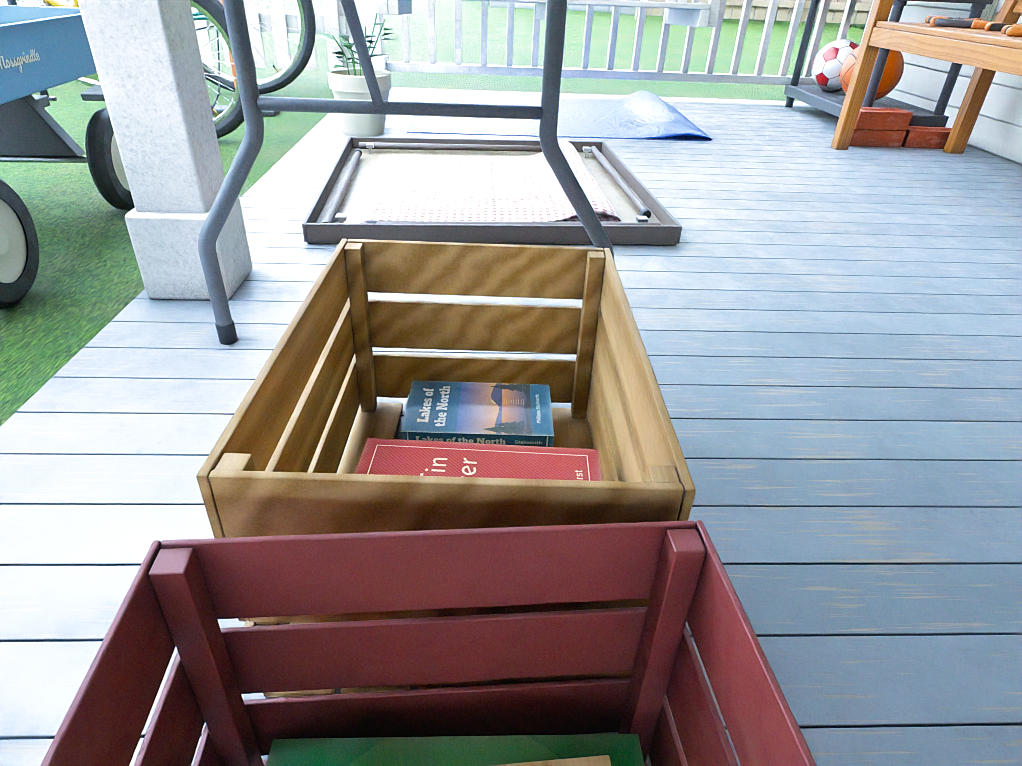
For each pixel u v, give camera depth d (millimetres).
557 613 439
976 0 2371
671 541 392
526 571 410
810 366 1067
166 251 1134
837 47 2915
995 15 2476
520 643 450
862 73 2311
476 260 799
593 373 855
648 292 1292
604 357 763
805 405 969
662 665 444
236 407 911
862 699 574
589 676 539
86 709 296
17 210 1139
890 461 863
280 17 3192
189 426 871
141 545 693
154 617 365
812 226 1677
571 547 402
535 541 396
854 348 1126
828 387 1014
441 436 738
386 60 3121
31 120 1463
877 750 537
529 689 481
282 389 565
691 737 416
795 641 622
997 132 2459
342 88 2231
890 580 690
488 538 391
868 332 1179
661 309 1228
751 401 973
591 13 3056
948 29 1927
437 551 394
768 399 979
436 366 881
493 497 431
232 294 1201
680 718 436
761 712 321
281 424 566
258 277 1284
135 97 1013
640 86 3647
